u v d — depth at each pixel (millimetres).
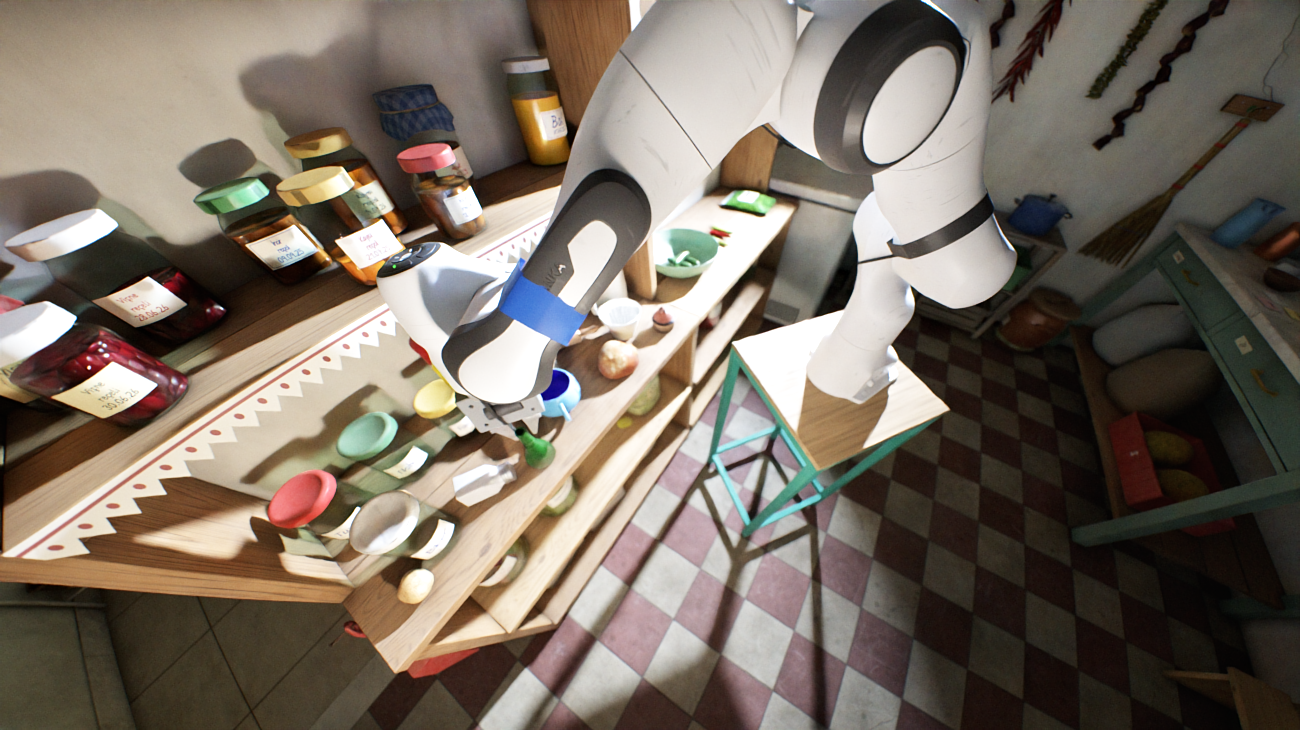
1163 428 1204
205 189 318
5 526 186
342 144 348
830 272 1558
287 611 1062
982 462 1438
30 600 853
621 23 456
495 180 565
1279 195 1048
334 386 522
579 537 833
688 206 1289
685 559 1204
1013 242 1735
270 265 341
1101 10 1037
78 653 858
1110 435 1298
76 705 764
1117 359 1524
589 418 668
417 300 294
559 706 940
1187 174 1149
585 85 557
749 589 1142
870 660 1007
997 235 354
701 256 1021
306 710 898
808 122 228
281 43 316
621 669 1000
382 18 375
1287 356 755
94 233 230
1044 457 1449
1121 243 1417
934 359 1842
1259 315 859
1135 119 1176
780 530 1268
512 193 525
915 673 980
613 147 210
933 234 361
